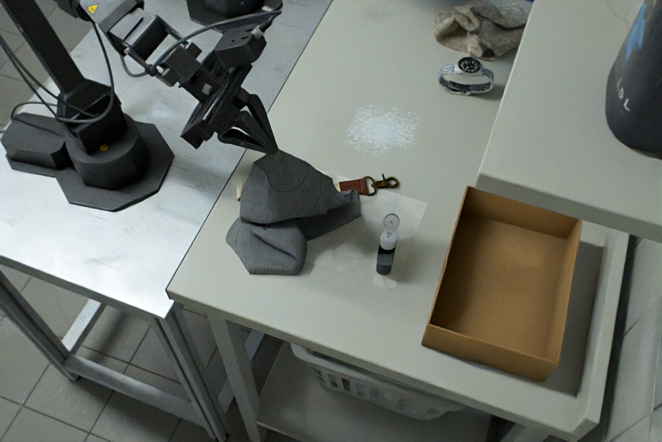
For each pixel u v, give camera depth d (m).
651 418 0.707
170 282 0.982
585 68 0.583
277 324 0.946
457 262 1.000
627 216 0.500
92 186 1.201
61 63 1.062
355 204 1.048
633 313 0.887
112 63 1.384
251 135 0.837
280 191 0.935
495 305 0.961
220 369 1.844
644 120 0.505
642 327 0.830
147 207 1.189
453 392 0.898
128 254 1.136
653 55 0.467
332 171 1.095
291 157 0.909
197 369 1.335
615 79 0.534
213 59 0.791
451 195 1.070
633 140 0.524
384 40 1.265
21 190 1.207
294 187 0.936
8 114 2.347
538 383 0.902
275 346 1.882
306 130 1.142
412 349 0.927
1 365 1.847
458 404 1.308
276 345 1.884
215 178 1.225
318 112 1.165
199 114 0.793
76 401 1.793
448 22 1.232
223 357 1.232
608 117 0.538
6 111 2.355
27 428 1.753
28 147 1.192
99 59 1.390
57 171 1.220
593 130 0.544
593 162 0.526
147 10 1.475
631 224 0.505
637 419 0.745
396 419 1.551
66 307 1.943
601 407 0.825
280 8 1.481
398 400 1.441
